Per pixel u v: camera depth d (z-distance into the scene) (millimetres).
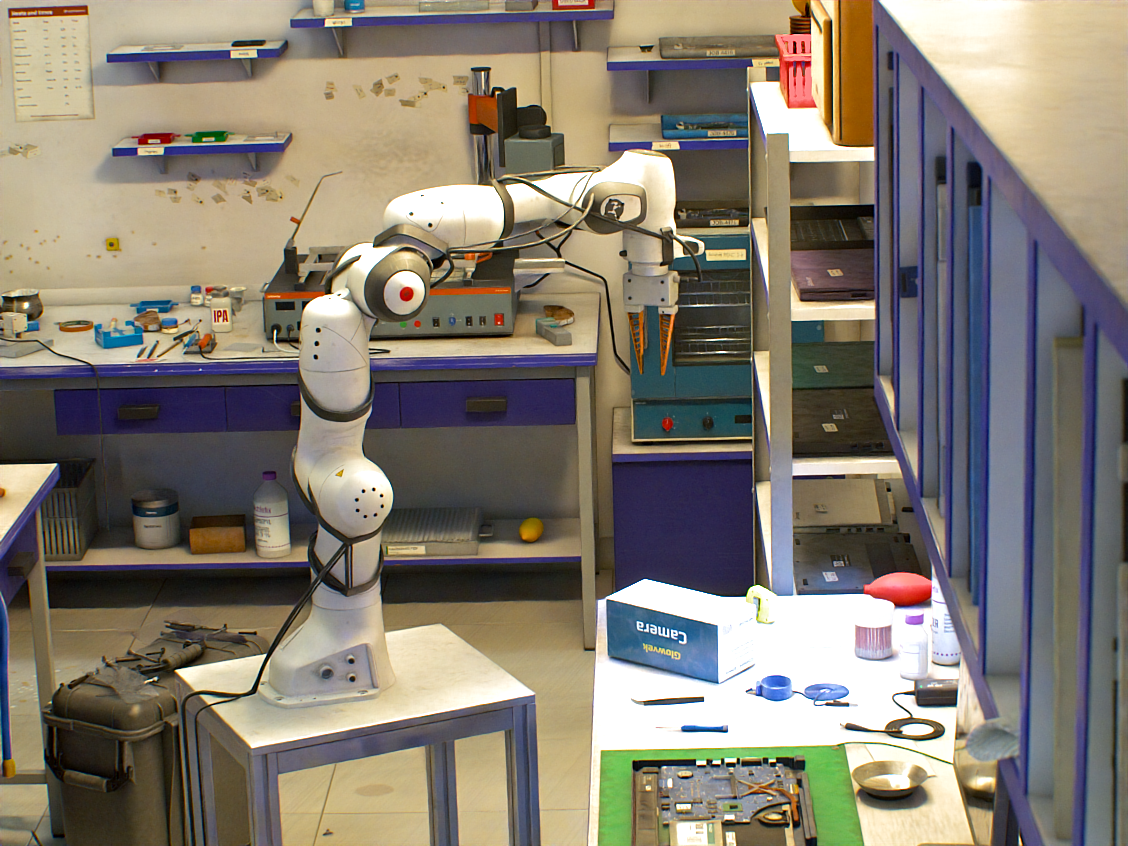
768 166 4520
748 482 6784
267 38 6958
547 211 4449
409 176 7046
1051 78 2269
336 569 4282
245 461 7244
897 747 3997
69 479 7177
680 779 3867
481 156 6911
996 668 2093
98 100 7002
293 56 6969
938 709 4147
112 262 7111
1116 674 1552
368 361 4247
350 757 4201
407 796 5826
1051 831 1802
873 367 5193
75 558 6959
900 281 2736
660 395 6731
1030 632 1832
